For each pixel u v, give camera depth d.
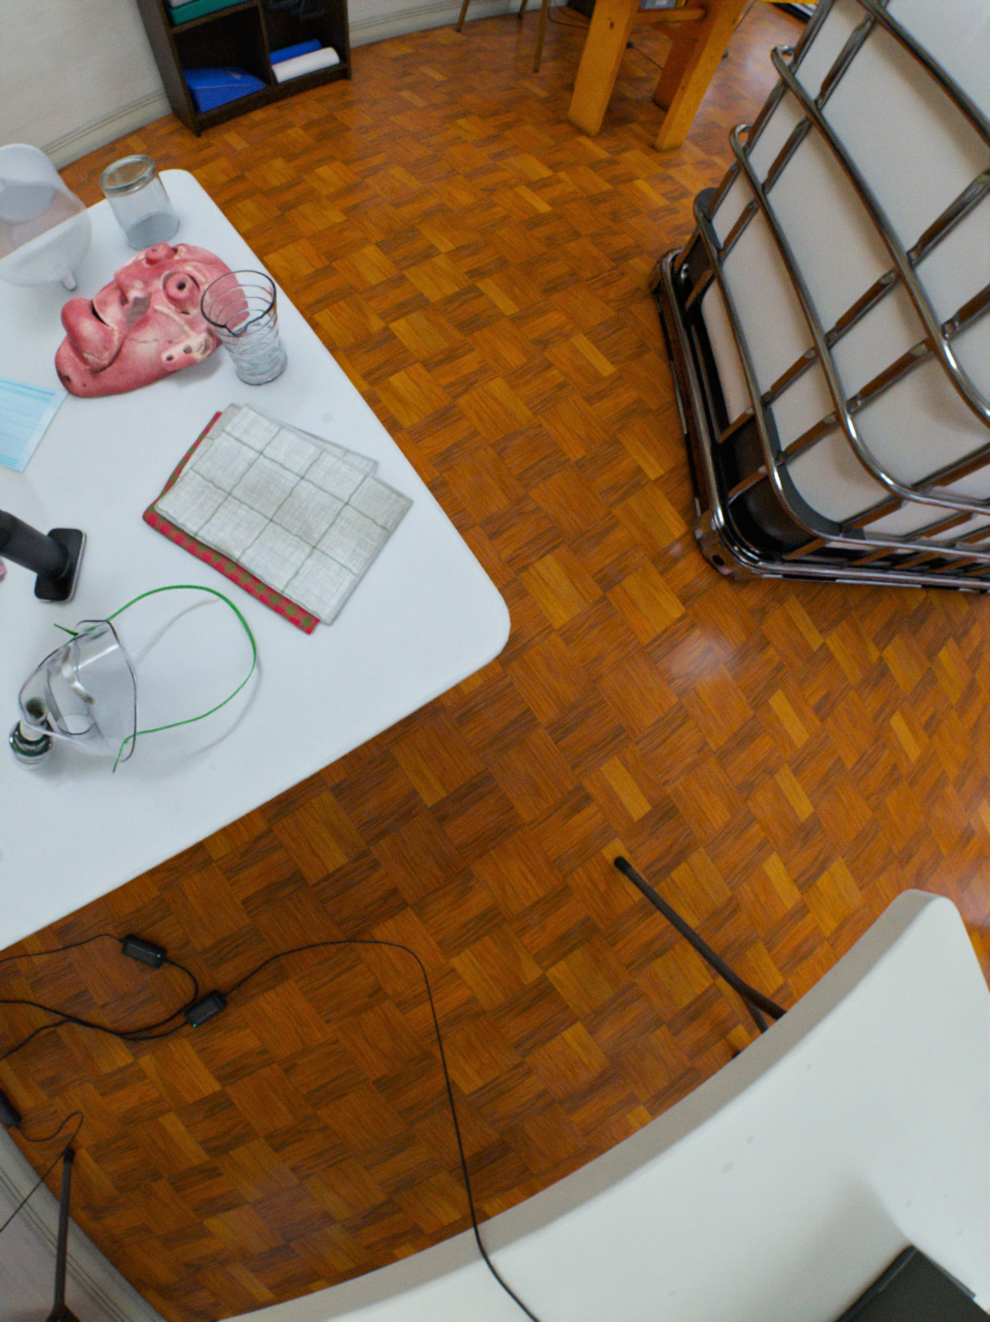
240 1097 0.927
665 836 1.064
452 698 1.138
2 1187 0.749
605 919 1.025
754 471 0.985
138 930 1.016
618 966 0.998
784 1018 0.382
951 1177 0.281
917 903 0.380
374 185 1.507
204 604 0.436
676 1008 0.969
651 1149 0.336
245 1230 0.833
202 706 0.417
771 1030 0.380
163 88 1.548
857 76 0.536
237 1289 0.782
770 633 1.168
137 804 0.398
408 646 0.429
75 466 0.468
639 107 1.674
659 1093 0.918
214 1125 0.907
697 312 1.278
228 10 1.222
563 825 1.074
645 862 1.052
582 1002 0.981
